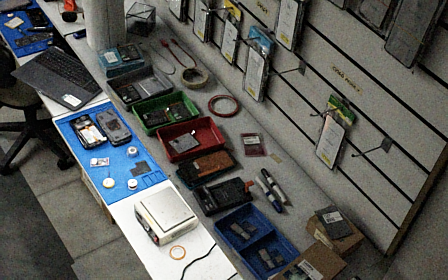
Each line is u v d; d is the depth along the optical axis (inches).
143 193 78.51
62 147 126.48
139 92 68.61
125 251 109.73
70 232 111.56
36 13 104.34
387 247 54.81
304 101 57.63
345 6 46.21
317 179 60.85
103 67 69.78
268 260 53.94
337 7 48.47
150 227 72.45
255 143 64.65
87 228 112.54
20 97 107.53
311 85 55.64
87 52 73.11
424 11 39.53
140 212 73.56
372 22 44.86
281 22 54.22
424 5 39.34
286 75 58.65
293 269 51.11
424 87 43.53
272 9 56.51
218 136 64.22
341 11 48.23
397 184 50.24
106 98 90.98
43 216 113.51
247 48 63.17
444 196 46.93
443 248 49.29
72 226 112.55
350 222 55.77
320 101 55.35
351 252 55.35
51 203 115.88
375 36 45.94
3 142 125.89
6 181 118.64
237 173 61.34
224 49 66.83
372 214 54.91
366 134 51.33
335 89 53.05
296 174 61.99
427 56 42.19
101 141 83.19
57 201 116.36
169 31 77.75
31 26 101.77
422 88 43.74
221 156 62.16
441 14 39.79
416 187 48.33
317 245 53.22
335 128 54.24
